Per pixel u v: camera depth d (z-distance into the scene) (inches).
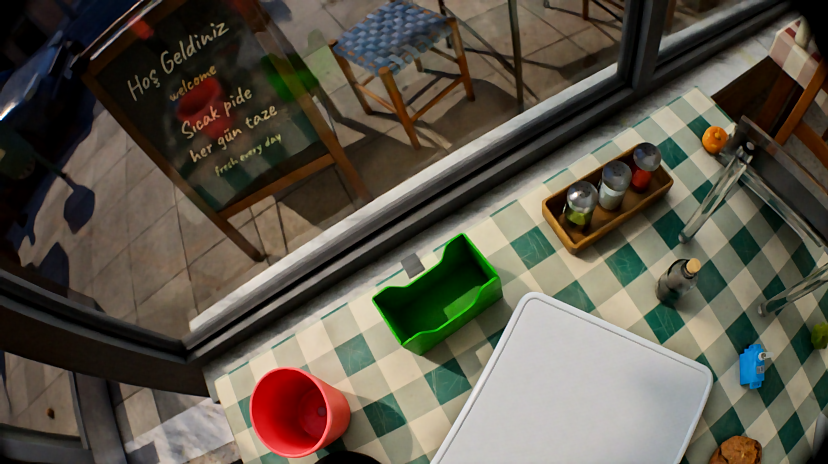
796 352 13.75
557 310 17.29
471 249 18.62
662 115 21.03
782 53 21.38
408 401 19.13
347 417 18.75
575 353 16.37
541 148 31.32
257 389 17.38
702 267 17.36
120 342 25.33
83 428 48.36
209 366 33.78
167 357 30.13
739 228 17.30
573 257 19.62
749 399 14.04
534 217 20.96
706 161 19.20
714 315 16.30
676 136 20.29
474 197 32.65
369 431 19.01
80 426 48.55
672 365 14.83
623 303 18.06
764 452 12.56
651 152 17.06
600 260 19.16
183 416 54.63
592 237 18.48
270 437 16.84
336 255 31.68
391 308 20.05
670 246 18.29
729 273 16.73
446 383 19.01
